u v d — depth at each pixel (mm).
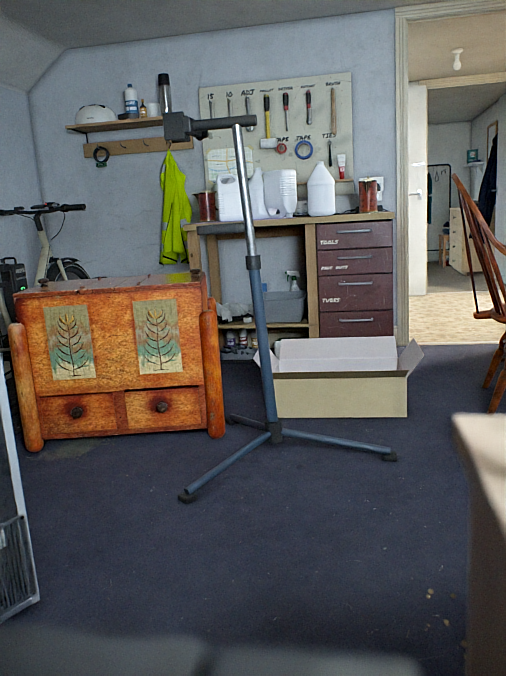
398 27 3365
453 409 2570
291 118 3568
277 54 3531
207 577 1487
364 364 2838
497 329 4071
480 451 423
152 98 3726
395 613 1314
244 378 3257
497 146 6328
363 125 3532
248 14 3307
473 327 4182
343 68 3482
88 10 3088
